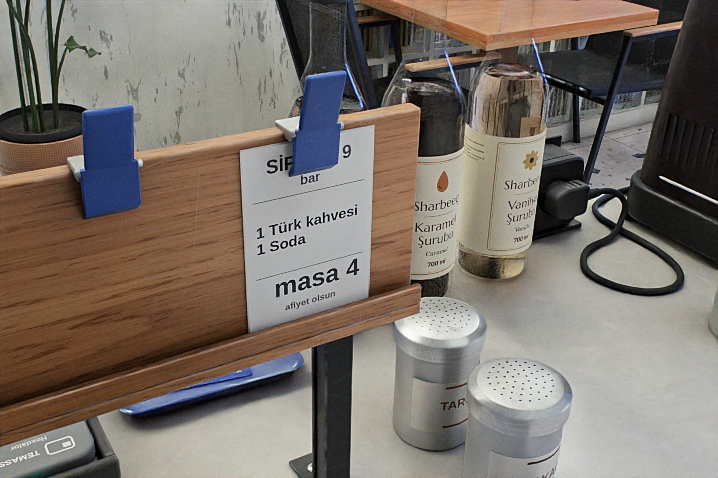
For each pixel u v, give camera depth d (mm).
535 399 511
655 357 719
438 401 588
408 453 608
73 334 409
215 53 2662
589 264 860
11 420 398
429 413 594
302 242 456
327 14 2384
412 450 611
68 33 2407
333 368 509
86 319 409
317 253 465
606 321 767
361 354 715
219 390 644
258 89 2792
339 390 520
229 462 597
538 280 830
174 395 655
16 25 2327
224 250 433
